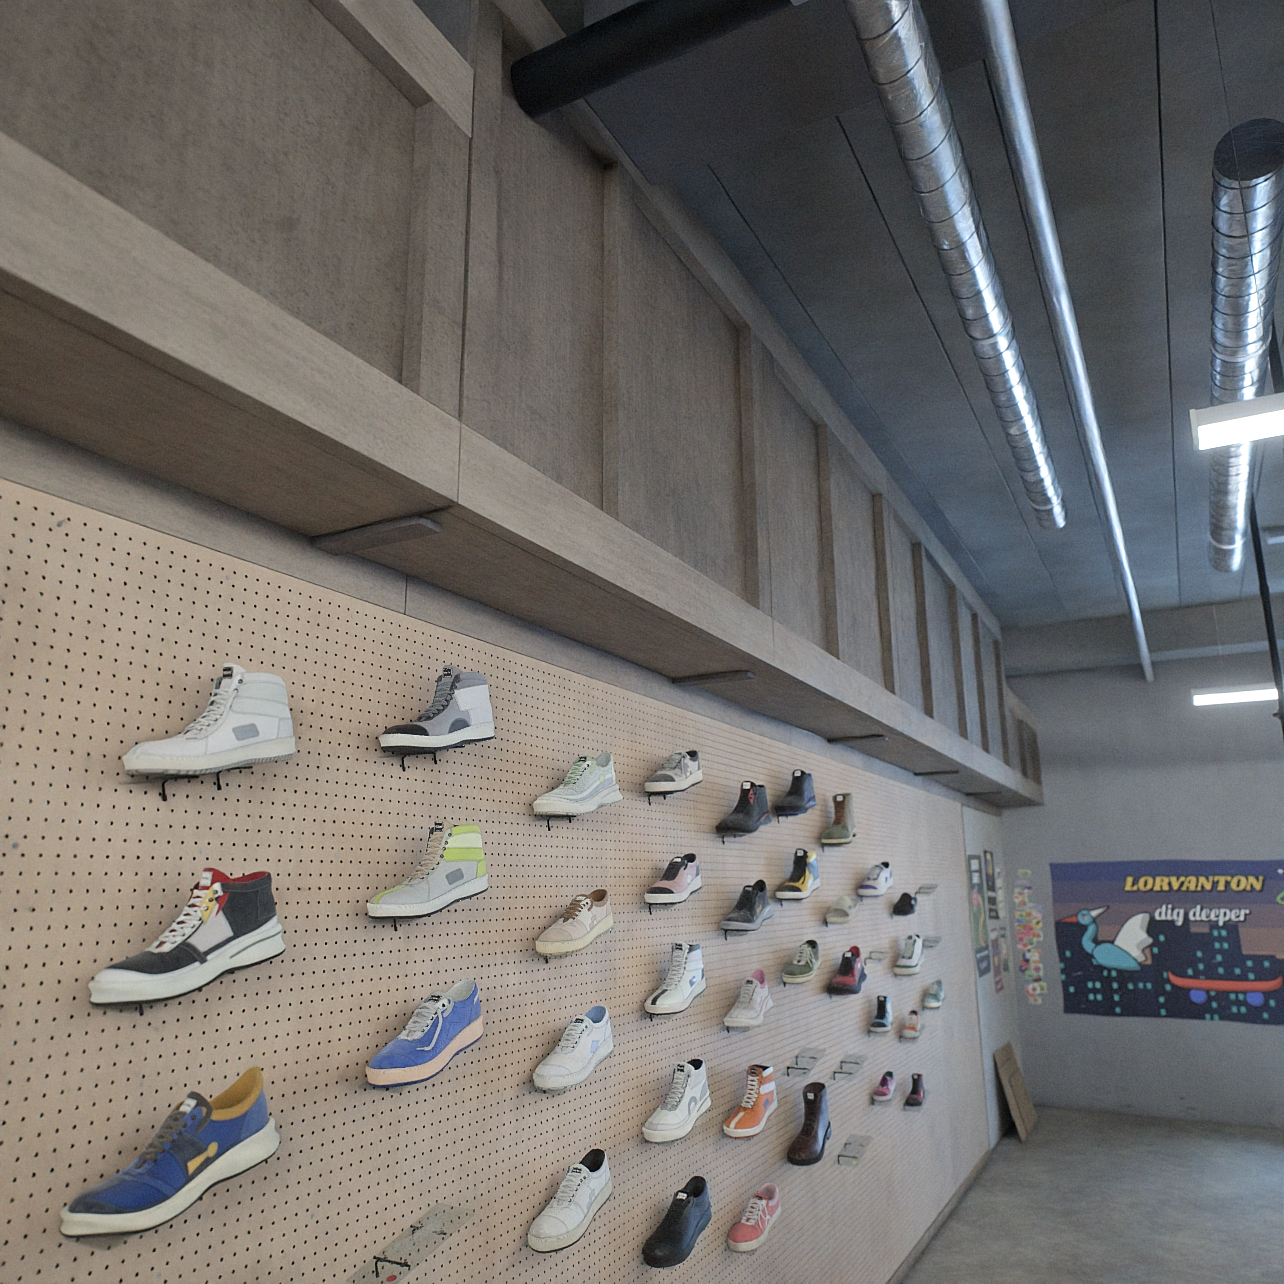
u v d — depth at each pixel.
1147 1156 6.878
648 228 2.766
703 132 2.505
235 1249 1.631
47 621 1.474
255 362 1.401
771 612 3.171
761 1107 3.276
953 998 6.444
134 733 1.575
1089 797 8.716
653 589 2.432
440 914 2.162
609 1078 2.688
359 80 1.742
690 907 3.238
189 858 1.636
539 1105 2.398
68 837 1.464
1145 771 8.548
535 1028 2.419
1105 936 8.442
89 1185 1.435
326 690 1.944
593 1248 2.530
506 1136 2.275
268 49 1.558
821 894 4.396
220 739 1.579
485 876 2.122
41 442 1.493
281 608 1.868
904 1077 5.222
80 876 1.473
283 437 1.514
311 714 1.908
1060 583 7.244
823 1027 4.220
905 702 4.633
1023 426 3.461
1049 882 8.733
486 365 1.908
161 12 1.386
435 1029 1.940
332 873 1.904
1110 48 2.609
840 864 4.685
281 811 1.813
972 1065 6.709
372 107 1.765
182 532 1.691
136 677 1.589
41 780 1.439
